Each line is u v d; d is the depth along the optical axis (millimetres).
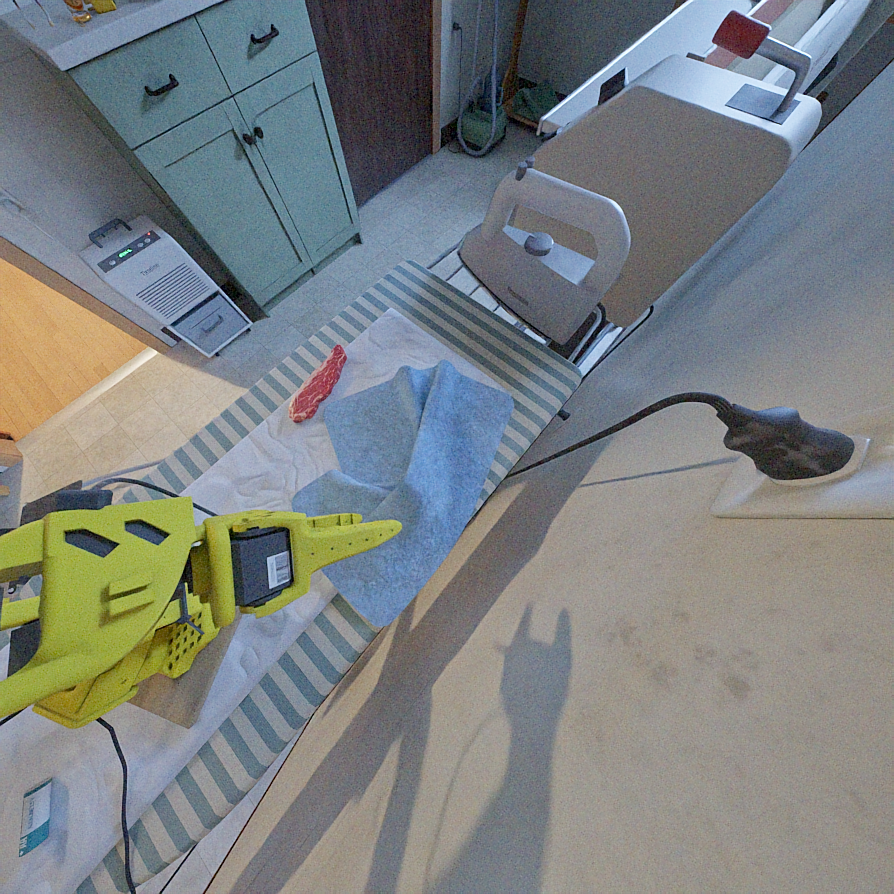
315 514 299
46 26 662
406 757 235
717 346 301
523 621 233
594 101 513
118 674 204
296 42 918
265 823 452
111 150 938
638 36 1564
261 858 353
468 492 306
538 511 417
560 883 95
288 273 1408
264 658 261
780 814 69
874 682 72
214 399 1354
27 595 287
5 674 263
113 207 1019
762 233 477
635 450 287
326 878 208
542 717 149
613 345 1242
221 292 1227
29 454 1289
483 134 1779
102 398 1373
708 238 395
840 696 74
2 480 1252
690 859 76
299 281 1540
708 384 258
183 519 108
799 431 114
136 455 1273
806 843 64
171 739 244
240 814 880
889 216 208
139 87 752
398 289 403
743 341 260
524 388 347
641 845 86
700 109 323
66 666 77
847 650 79
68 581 82
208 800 233
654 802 90
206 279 1152
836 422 124
